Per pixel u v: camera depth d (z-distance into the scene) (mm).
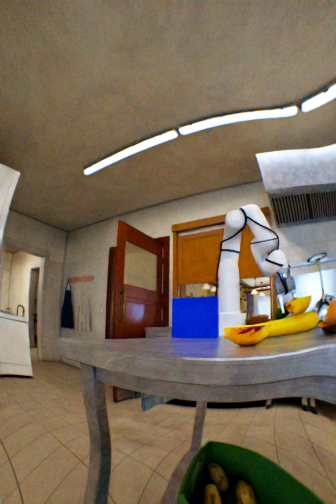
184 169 2820
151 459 967
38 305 4121
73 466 906
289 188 1773
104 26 1049
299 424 1245
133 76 1383
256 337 371
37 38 1121
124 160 2654
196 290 10048
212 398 307
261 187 2872
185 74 1350
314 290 2210
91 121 1956
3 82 1329
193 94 1610
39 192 3240
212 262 2994
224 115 1811
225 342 505
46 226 4416
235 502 586
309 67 1223
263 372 238
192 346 449
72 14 1034
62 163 2612
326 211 2173
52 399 1802
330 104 1431
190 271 3130
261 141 2122
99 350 380
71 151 2404
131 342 524
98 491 355
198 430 828
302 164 1687
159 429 1467
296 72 1236
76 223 4469
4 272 6192
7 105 1477
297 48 1144
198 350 377
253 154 2383
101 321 3797
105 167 2778
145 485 823
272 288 2493
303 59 1187
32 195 3300
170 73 1350
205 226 3169
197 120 1972
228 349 365
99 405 419
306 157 1662
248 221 927
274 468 580
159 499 781
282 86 1313
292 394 236
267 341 421
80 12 1025
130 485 823
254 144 2202
